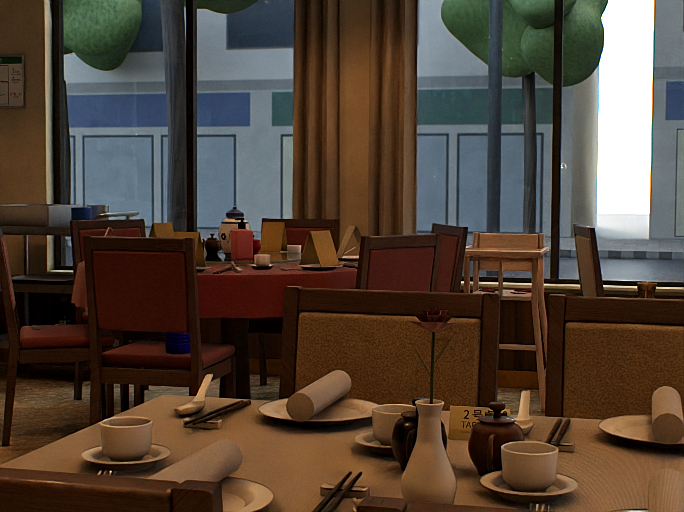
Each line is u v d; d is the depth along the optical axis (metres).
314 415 1.885
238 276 4.688
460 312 2.281
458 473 1.549
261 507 1.324
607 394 2.192
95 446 1.615
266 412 1.860
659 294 6.205
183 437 1.756
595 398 2.197
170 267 4.342
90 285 4.436
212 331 6.876
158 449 1.606
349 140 6.602
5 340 6.574
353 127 6.591
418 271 4.711
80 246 5.980
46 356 4.987
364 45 6.547
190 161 6.958
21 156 7.150
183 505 0.838
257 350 6.809
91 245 4.405
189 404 1.956
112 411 5.067
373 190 6.514
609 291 6.272
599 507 1.392
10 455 4.800
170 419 1.886
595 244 5.402
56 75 7.156
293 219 6.383
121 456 1.550
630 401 2.180
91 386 4.492
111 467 1.540
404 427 1.545
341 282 4.881
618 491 1.464
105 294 4.428
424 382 2.282
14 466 1.575
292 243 6.365
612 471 1.564
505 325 6.420
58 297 7.128
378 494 1.444
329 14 6.508
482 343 2.262
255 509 1.316
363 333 2.325
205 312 4.677
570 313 2.230
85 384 6.450
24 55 7.104
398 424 1.556
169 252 4.335
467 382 2.258
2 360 7.253
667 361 2.169
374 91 6.476
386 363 2.307
